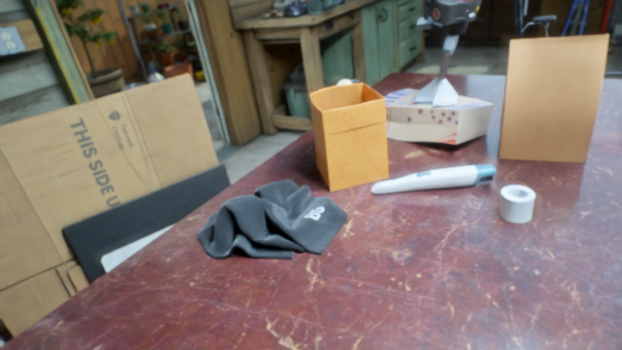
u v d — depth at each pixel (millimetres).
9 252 1209
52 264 1286
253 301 670
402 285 653
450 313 591
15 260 1224
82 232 1288
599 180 827
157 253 831
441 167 968
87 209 1297
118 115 1269
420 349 546
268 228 835
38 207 1218
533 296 596
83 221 1283
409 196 878
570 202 778
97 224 1307
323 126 862
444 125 1012
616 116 1071
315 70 2659
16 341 671
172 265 788
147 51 5417
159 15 5188
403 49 3916
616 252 648
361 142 900
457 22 887
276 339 596
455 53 4591
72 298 746
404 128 1122
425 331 570
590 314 555
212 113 3950
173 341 621
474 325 567
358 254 735
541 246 684
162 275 766
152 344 622
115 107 1258
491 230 739
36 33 1804
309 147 1186
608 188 799
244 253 787
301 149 1182
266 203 812
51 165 1205
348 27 3196
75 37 4688
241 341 602
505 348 529
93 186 1288
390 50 3673
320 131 909
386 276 676
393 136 1153
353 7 2792
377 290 651
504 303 592
